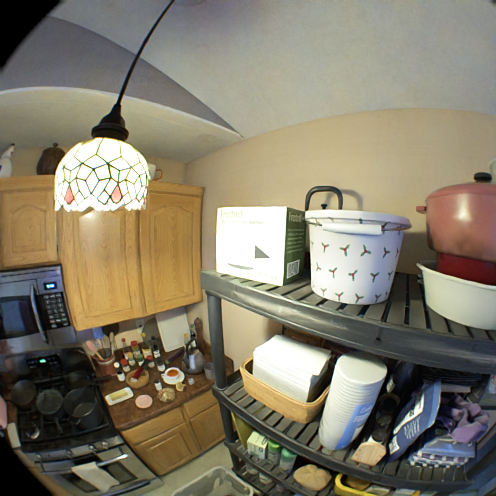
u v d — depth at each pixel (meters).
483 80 0.219
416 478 0.172
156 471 0.640
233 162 1.081
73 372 0.676
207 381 1.098
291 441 0.376
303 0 0.236
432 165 0.512
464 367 0.168
